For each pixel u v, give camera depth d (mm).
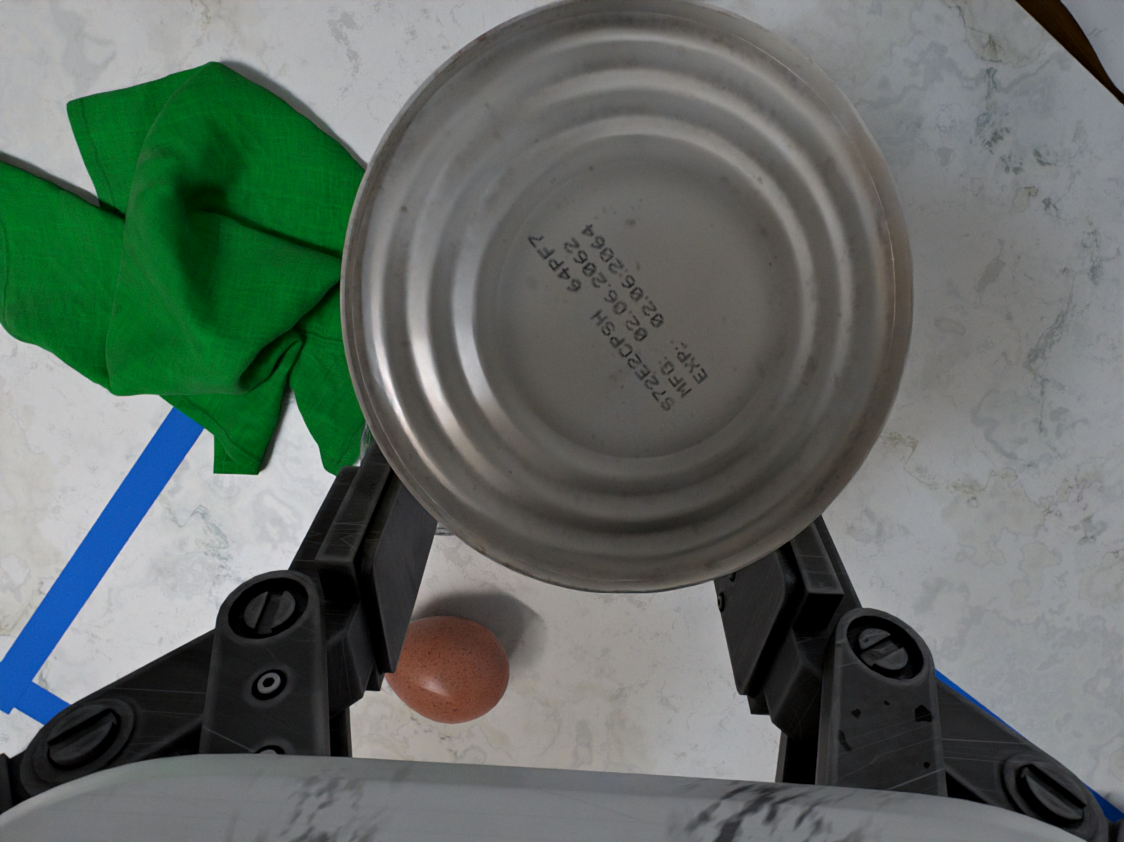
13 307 341
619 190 77
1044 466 395
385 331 74
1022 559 403
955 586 403
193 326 311
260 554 377
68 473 364
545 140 74
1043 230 373
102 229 336
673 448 83
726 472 84
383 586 89
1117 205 373
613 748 407
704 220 79
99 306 346
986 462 392
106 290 346
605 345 79
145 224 301
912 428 387
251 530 375
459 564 384
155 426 363
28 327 337
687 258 79
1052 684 417
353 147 347
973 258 373
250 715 65
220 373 319
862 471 389
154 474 367
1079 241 375
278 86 340
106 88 336
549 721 402
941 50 355
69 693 383
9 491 364
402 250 73
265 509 373
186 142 308
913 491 392
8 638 376
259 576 80
